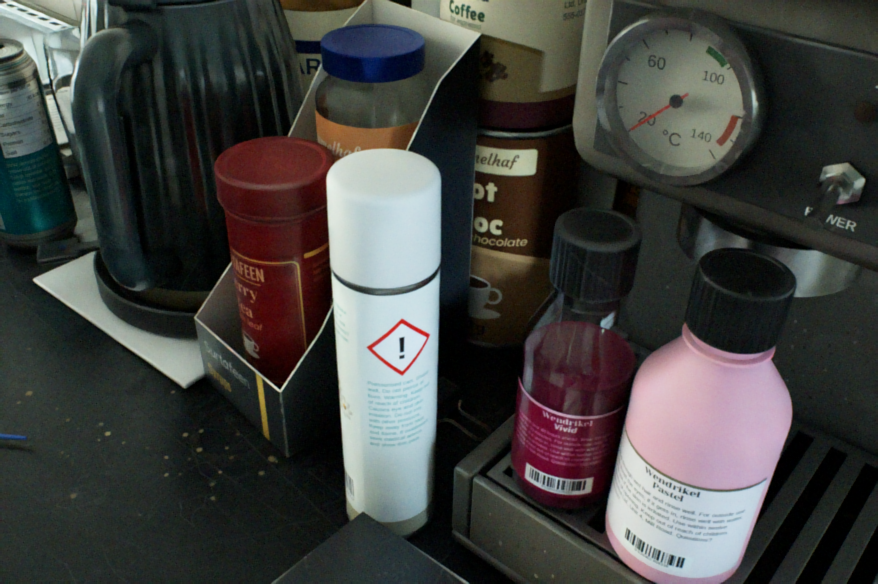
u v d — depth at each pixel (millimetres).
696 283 318
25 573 453
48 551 465
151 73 521
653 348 520
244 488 505
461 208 536
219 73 530
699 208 360
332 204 364
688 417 325
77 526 479
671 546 358
